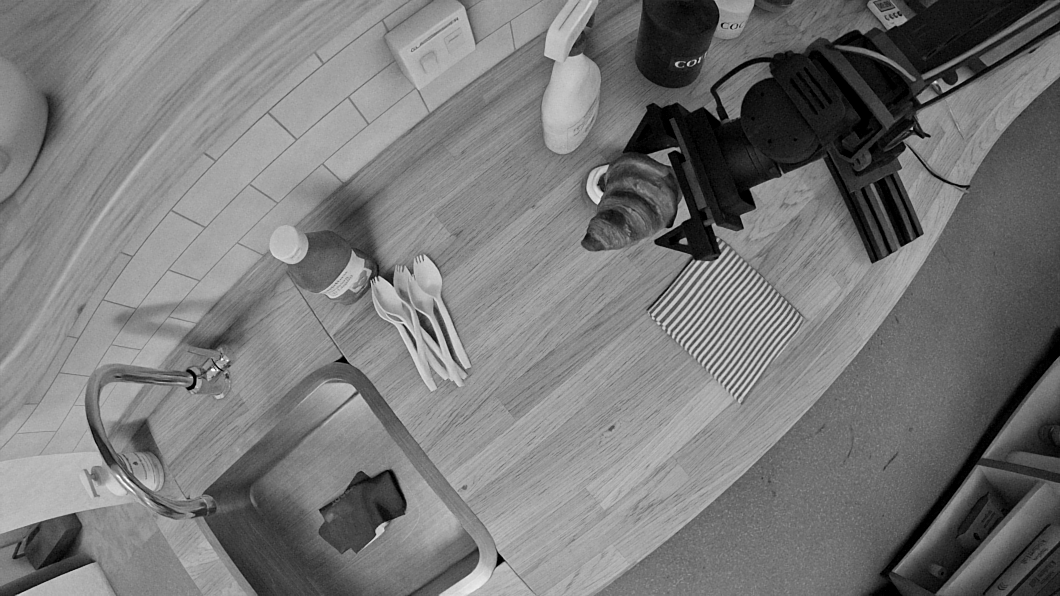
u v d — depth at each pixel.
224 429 0.763
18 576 1.545
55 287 0.165
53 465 0.621
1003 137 1.585
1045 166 1.546
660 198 0.447
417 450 0.733
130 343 0.610
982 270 1.516
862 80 0.320
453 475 0.724
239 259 0.685
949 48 0.429
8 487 0.568
